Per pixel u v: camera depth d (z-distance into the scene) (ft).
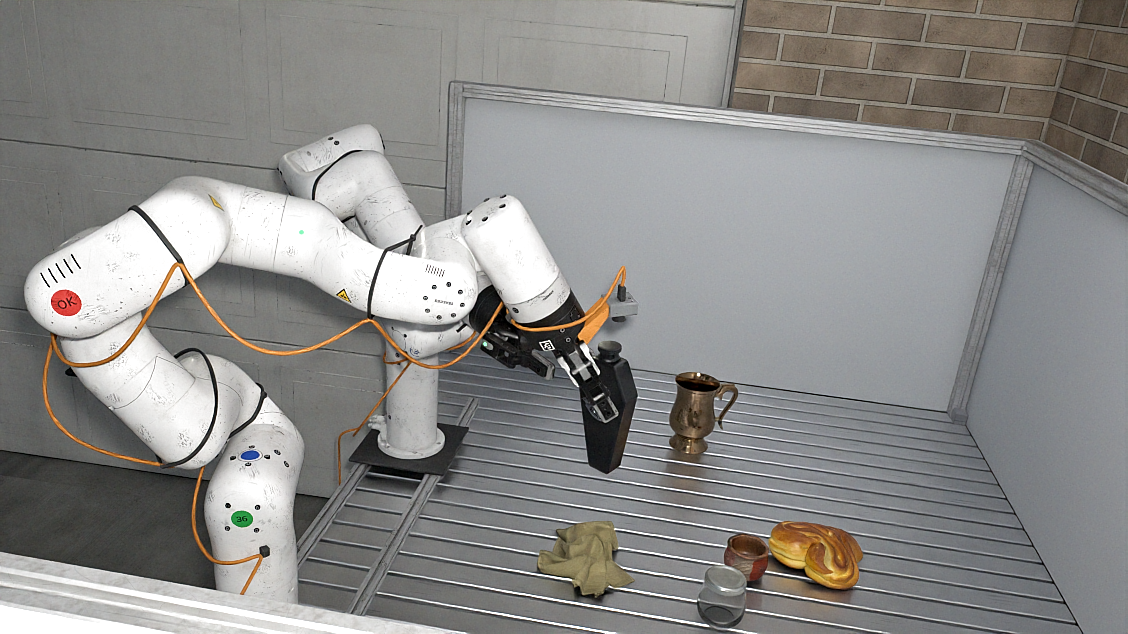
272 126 8.015
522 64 7.519
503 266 3.145
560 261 6.785
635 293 6.782
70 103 8.193
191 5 7.718
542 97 6.286
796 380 6.829
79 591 1.217
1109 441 4.461
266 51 7.784
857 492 5.553
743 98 6.742
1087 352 4.818
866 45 6.493
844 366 6.727
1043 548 5.030
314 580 4.380
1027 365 5.587
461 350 7.075
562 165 6.516
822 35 6.508
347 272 2.935
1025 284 5.790
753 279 6.596
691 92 7.433
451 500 5.117
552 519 5.031
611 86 7.488
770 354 6.786
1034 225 5.772
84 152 8.360
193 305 8.783
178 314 8.851
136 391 3.030
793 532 4.806
